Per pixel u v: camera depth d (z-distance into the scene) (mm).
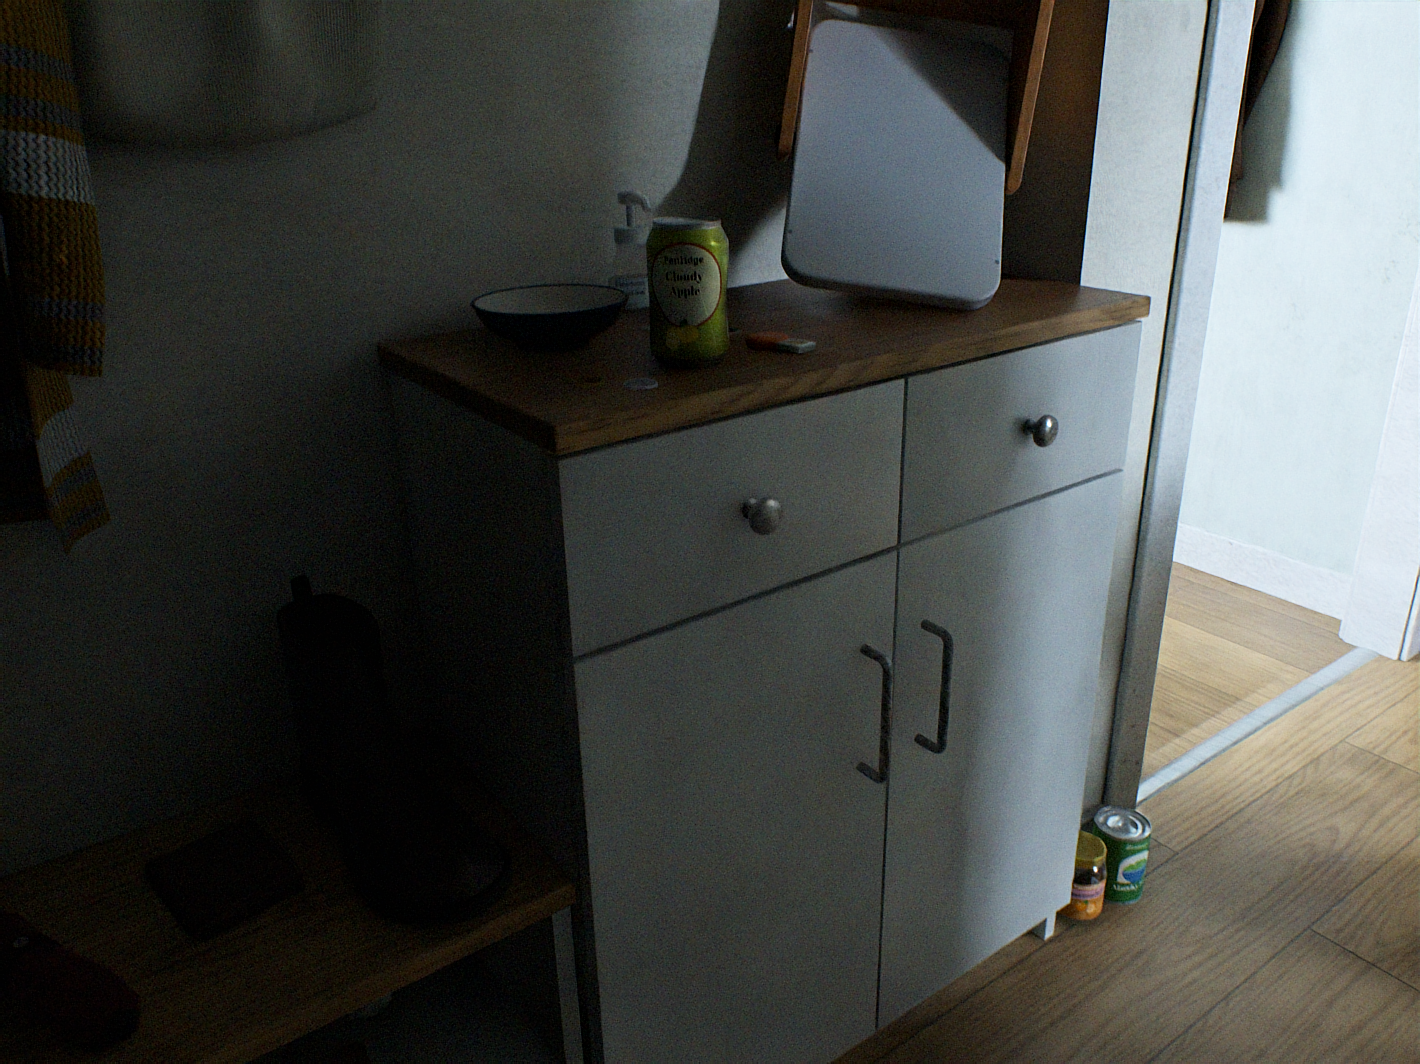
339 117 912
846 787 1082
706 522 876
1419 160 1970
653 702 899
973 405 1026
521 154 1050
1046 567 1174
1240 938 1457
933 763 1157
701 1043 1066
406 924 880
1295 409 2256
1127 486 1378
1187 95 1218
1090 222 1184
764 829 1028
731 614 922
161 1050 771
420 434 985
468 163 1022
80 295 758
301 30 856
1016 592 1155
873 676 1056
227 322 939
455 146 1010
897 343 966
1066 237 1205
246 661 1036
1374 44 1984
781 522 925
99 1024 752
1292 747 1856
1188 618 2292
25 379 773
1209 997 1367
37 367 805
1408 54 1945
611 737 883
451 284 1047
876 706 1073
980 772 1215
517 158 1049
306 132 910
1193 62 1207
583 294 1036
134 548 948
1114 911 1509
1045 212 1219
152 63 799
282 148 925
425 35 966
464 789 1045
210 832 994
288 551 1029
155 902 911
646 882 956
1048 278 1236
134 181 869
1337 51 2036
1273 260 2221
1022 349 1047
